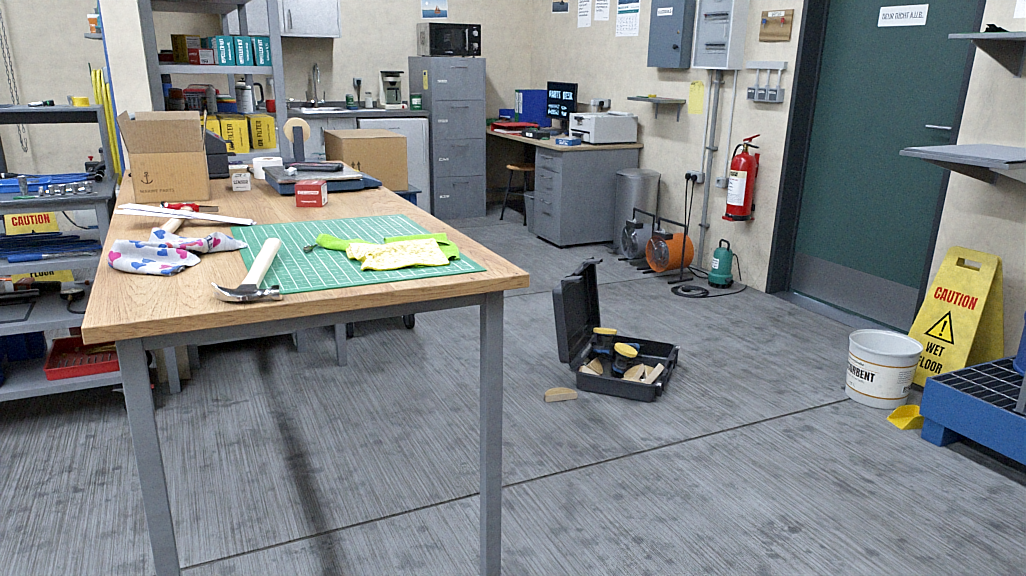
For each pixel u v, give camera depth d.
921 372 3.018
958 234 3.205
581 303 3.273
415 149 5.811
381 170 3.285
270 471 2.381
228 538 2.048
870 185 3.749
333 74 5.966
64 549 1.991
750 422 2.765
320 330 3.607
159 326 1.189
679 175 4.926
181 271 1.442
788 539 2.089
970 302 2.882
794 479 2.391
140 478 1.289
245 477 2.345
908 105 3.503
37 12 4.997
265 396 2.901
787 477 2.402
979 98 3.050
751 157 4.163
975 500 2.294
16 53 5.014
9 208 2.347
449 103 5.833
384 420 2.728
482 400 1.587
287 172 2.248
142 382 1.242
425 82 5.857
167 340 1.243
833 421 2.785
